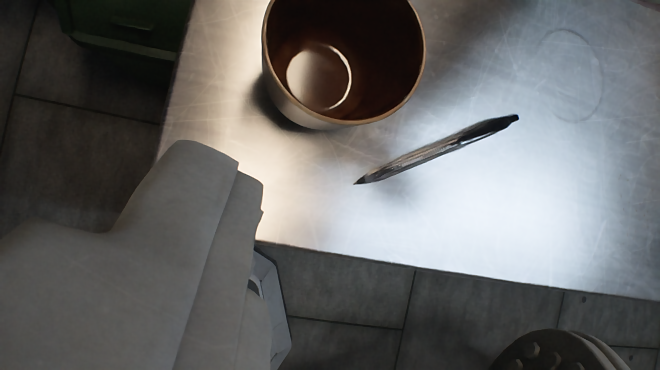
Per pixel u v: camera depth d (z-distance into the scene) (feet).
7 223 3.285
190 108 0.864
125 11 2.151
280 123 0.909
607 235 1.133
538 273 1.073
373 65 0.831
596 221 1.122
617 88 1.142
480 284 4.364
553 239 1.084
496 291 4.414
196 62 0.865
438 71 0.997
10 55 3.273
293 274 3.892
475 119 1.022
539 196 1.071
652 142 1.179
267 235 0.904
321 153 0.931
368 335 4.070
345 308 4.013
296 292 3.899
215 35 0.874
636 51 1.164
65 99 3.398
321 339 3.959
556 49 1.085
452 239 1.009
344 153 0.943
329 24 0.823
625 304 4.905
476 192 1.024
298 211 0.920
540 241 1.073
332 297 3.981
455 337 4.298
